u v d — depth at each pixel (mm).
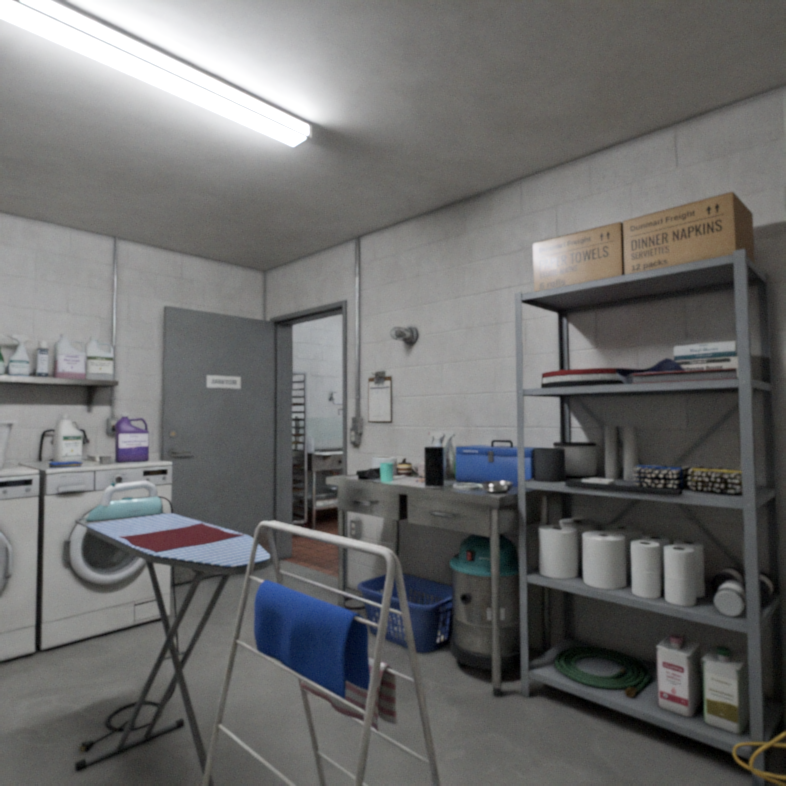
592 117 2356
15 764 1882
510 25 1797
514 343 2968
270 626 1255
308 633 1155
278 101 2225
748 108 2214
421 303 3465
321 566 4419
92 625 2961
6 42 1856
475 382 3145
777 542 2061
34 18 1649
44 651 2809
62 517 2874
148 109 2274
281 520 4663
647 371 2199
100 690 2403
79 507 2936
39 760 1905
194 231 3767
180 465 3977
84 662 2682
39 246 3530
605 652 2462
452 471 3044
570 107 2279
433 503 2593
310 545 5152
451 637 2666
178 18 1755
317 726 2118
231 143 2563
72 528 2907
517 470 2608
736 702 1844
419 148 2624
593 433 2636
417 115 2336
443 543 3273
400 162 2768
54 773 1835
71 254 3668
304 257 4387
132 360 3937
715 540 2242
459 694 2359
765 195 2163
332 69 2022
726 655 1894
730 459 2221
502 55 1948
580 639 2646
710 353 2110
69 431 3212
